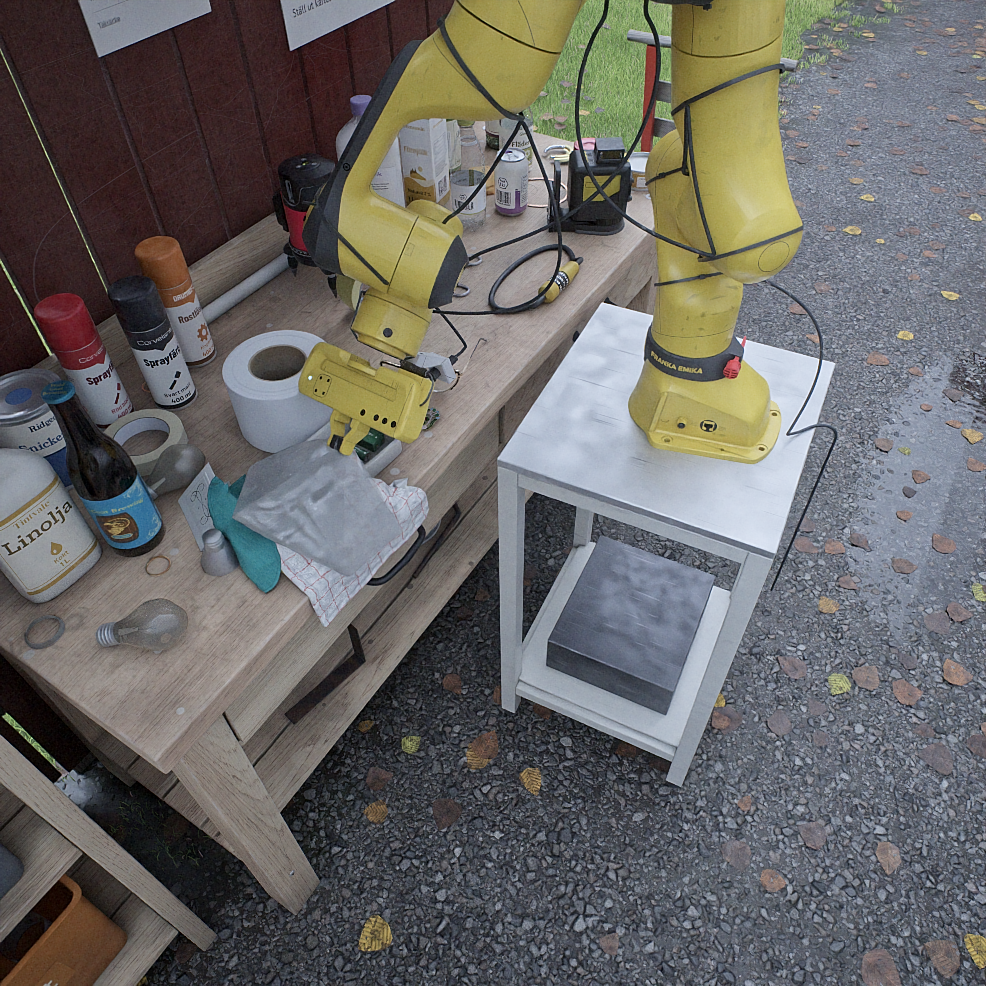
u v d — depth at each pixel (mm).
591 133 3598
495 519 1827
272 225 1455
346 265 879
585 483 1108
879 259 2890
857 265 2861
